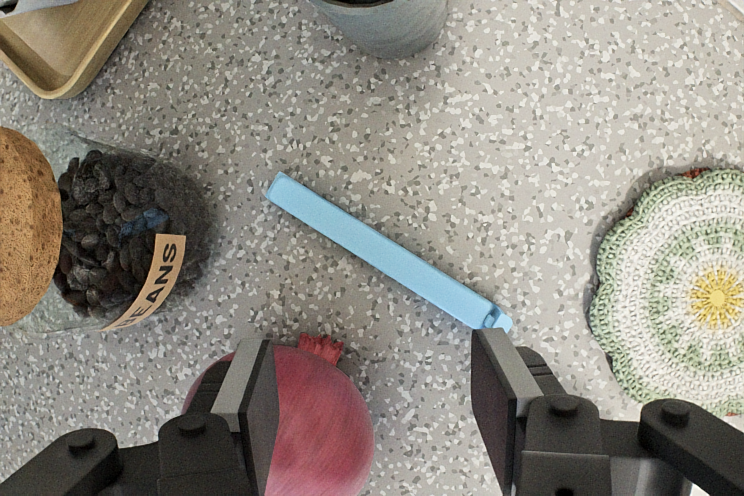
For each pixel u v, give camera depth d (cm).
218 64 28.3
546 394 11.5
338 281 26.9
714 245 23.4
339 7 20.0
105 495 8.7
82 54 29.2
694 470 8.2
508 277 25.8
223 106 28.1
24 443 29.5
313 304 27.1
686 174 24.4
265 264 27.5
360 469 21.4
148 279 22.0
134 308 22.3
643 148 25.0
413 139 26.6
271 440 12.9
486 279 25.9
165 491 7.2
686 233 23.7
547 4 25.9
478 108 26.2
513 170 25.9
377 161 26.9
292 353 22.6
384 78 26.9
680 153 24.8
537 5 26.0
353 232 25.9
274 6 27.9
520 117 25.9
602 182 25.3
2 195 16.3
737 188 23.3
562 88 25.7
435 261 26.3
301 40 27.6
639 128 25.1
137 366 28.4
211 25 28.4
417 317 26.3
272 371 13.8
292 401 20.5
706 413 9.3
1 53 28.4
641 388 23.8
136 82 29.0
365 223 26.8
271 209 27.5
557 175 25.6
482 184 26.1
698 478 8.1
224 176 28.0
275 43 27.8
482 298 25.2
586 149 25.4
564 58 25.7
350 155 27.1
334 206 26.4
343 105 27.2
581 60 25.6
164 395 28.1
